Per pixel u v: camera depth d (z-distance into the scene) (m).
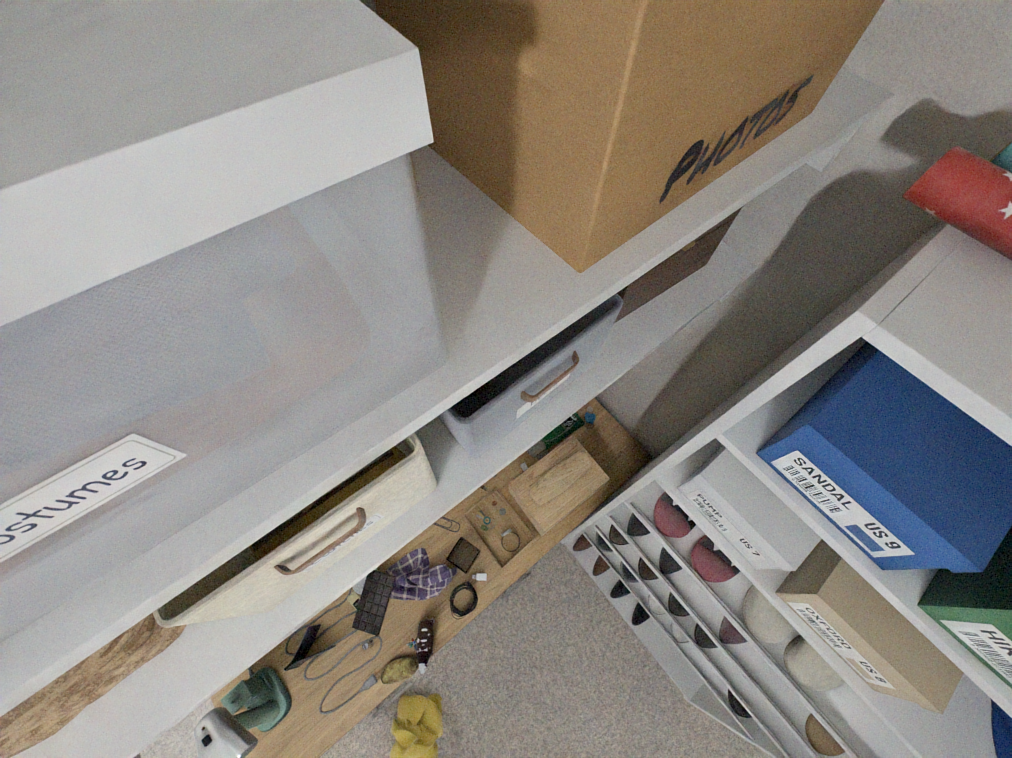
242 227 0.281
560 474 1.280
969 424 0.461
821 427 0.454
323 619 1.232
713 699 1.716
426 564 1.303
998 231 0.350
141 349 0.237
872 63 0.490
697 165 0.342
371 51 0.123
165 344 0.239
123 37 0.123
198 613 0.355
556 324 0.323
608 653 1.981
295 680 1.162
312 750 1.093
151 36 0.124
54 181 0.096
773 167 0.419
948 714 0.649
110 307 0.239
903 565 0.465
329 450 0.270
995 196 0.344
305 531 0.376
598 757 1.803
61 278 0.111
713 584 0.965
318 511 0.506
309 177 0.133
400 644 1.208
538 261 0.352
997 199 0.344
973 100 0.445
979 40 0.420
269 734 1.106
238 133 0.112
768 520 0.668
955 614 0.443
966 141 0.465
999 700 0.446
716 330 0.926
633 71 0.210
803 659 0.859
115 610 0.226
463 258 0.351
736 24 0.240
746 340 0.874
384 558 0.517
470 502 1.400
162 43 0.122
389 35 0.128
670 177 0.323
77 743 0.426
